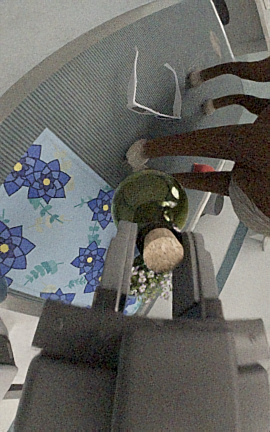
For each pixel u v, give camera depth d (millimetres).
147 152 329
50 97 229
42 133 237
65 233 302
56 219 286
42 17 654
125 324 58
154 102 375
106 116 306
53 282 300
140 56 316
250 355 53
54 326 52
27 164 234
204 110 497
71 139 273
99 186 331
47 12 657
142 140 345
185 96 443
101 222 351
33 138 231
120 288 74
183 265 103
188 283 87
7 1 497
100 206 342
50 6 651
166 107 404
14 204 232
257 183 183
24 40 651
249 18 1160
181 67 408
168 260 96
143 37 305
